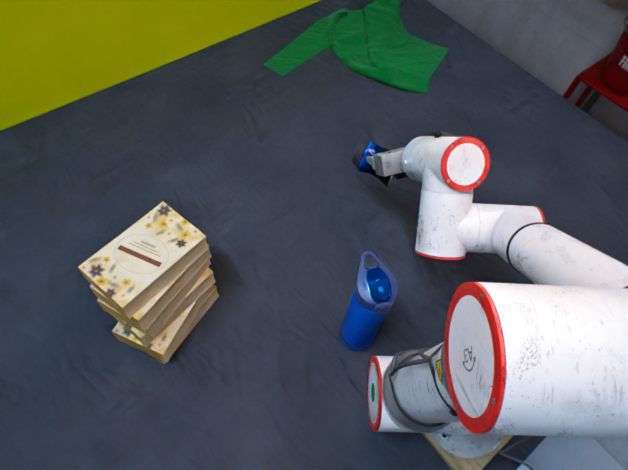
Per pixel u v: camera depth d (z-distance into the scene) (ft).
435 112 4.464
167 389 2.985
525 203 3.967
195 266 2.796
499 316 1.105
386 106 4.461
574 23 7.709
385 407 2.333
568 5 7.642
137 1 3.944
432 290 3.480
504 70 4.853
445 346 1.427
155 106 4.251
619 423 1.104
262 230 3.648
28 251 3.418
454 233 2.383
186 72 4.510
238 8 4.637
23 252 3.411
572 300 1.163
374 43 4.855
